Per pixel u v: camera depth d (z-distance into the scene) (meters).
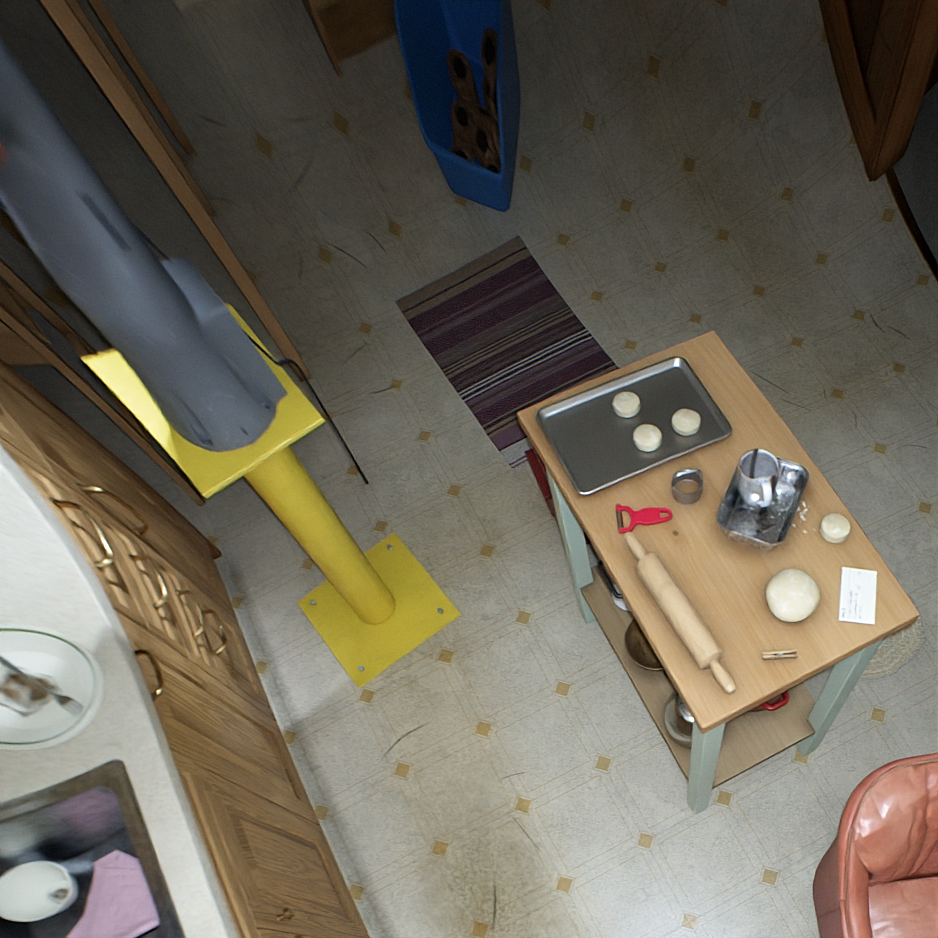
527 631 2.406
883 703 2.349
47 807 1.344
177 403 1.450
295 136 2.796
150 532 1.969
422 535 2.484
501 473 2.534
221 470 1.511
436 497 2.516
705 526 1.494
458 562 2.460
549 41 2.876
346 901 2.062
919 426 2.575
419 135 2.818
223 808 1.591
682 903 2.218
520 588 2.439
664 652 1.437
